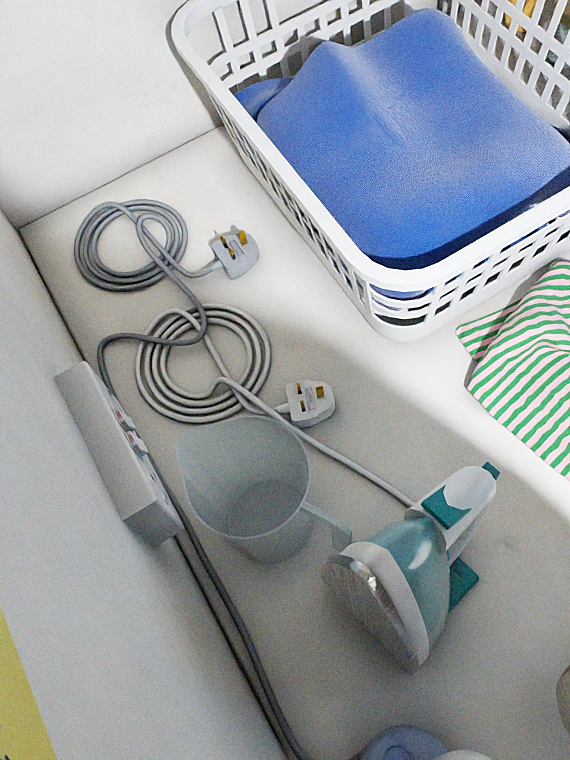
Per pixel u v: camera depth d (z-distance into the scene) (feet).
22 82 2.598
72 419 1.780
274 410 2.517
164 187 3.112
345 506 2.380
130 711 0.947
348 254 2.054
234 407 2.565
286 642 2.202
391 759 1.770
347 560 1.441
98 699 0.858
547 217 2.057
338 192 2.342
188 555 2.358
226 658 2.018
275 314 2.755
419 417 2.499
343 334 2.684
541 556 2.242
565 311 2.561
